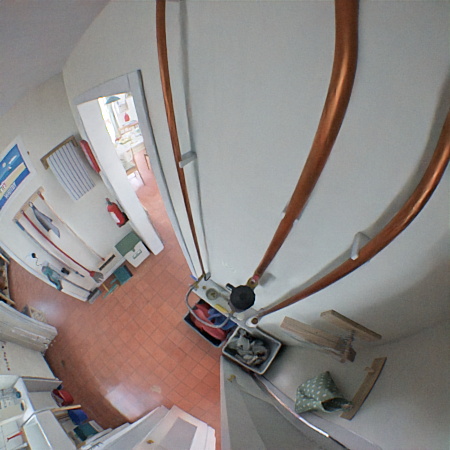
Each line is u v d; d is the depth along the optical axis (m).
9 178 0.483
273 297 0.603
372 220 0.182
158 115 0.320
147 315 1.696
